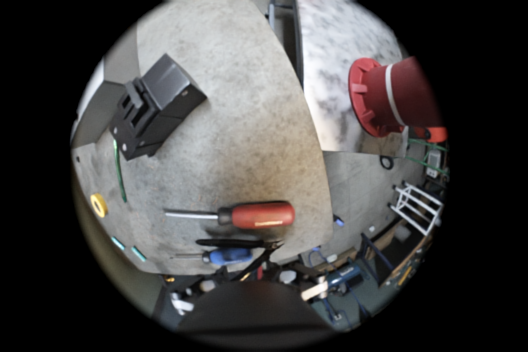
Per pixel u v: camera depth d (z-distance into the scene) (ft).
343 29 0.565
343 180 3.816
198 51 0.396
